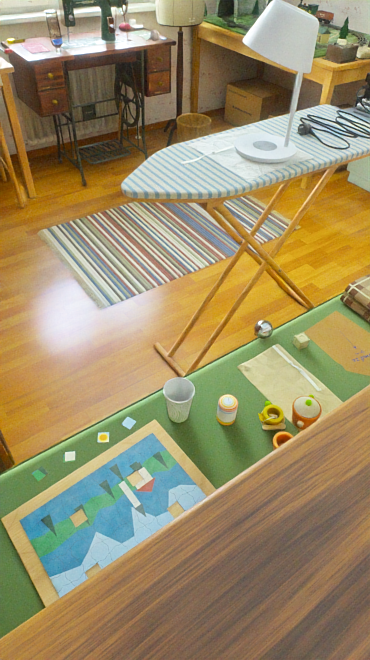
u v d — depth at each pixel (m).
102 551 0.925
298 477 0.177
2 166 2.887
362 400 0.204
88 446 1.105
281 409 1.155
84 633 0.138
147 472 1.053
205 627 0.140
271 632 0.139
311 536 0.161
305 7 3.202
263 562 0.154
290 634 0.139
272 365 1.311
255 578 0.150
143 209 2.756
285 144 1.327
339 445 0.187
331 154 1.348
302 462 0.181
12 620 0.841
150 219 2.677
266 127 1.483
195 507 0.167
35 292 2.179
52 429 1.640
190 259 2.405
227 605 0.144
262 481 0.175
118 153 3.057
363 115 1.627
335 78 2.546
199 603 0.144
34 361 1.868
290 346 1.371
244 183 1.196
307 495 0.171
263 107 3.492
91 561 0.911
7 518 0.968
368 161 2.916
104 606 0.143
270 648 0.136
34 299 2.142
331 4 3.173
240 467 1.079
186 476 1.049
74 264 2.338
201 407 1.199
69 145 3.319
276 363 1.317
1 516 0.977
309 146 1.384
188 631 0.139
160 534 0.159
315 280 2.322
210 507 0.167
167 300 2.171
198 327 2.045
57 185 2.946
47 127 3.037
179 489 1.026
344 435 0.191
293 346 1.371
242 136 1.375
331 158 1.328
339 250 2.525
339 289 2.277
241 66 3.798
